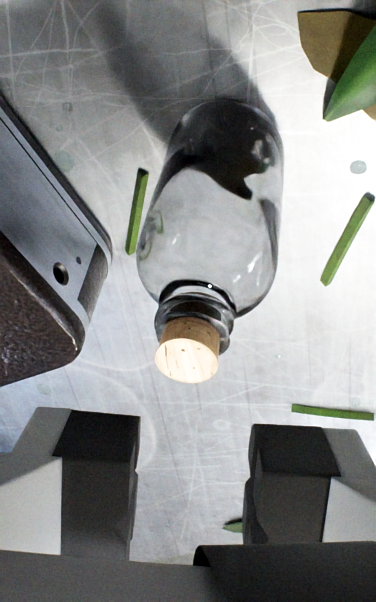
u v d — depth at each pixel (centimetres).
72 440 8.6
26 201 23.2
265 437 9.1
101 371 33.0
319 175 24.3
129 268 28.4
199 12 21.0
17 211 22.6
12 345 24.4
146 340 31.1
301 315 28.8
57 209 24.6
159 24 21.5
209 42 21.6
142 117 23.7
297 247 26.5
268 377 31.6
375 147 23.2
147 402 34.1
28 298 22.6
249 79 22.3
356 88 21.7
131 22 21.5
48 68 23.0
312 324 29.0
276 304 28.6
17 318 23.4
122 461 8.2
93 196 26.3
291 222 25.8
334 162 23.8
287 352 30.4
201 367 16.7
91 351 32.2
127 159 25.0
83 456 8.2
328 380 31.2
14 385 34.7
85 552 8.5
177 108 23.3
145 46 22.0
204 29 21.4
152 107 23.4
